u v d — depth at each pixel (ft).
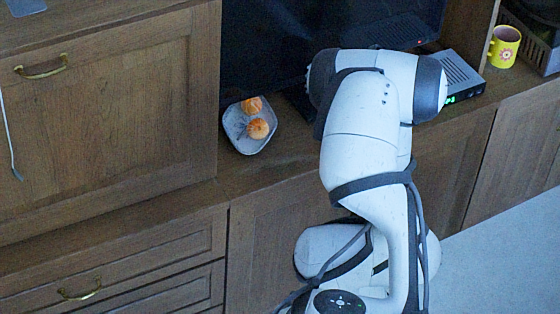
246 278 8.144
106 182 6.957
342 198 4.129
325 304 3.692
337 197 4.150
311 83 4.642
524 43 8.690
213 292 8.038
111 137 6.672
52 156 6.509
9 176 6.427
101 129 6.577
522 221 6.818
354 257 4.932
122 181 7.045
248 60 7.563
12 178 6.453
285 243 8.094
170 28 6.302
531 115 8.852
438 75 4.493
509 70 8.682
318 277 4.085
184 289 7.810
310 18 7.604
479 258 6.535
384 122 4.196
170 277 7.614
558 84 8.728
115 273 7.232
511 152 9.076
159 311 7.844
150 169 7.104
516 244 6.639
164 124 6.849
